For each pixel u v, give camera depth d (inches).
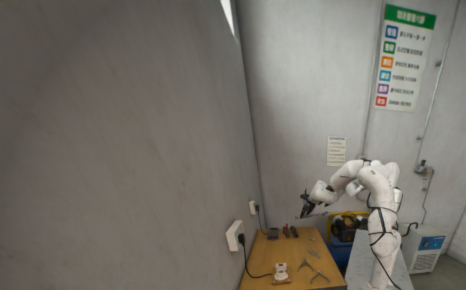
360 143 73.74
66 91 8.02
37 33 7.18
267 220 81.42
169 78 15.95
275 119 64.06
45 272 6.88
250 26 52.23
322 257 42.64
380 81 64.85
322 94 63.36
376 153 76.99
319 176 76.75
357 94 65.46
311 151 71.44
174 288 14.47
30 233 6.56
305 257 42.37
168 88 15.69
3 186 6.01
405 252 91.15
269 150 68.30
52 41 7.65
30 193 6.64
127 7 11.83
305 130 67.56
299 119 65.52
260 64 56.48
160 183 13.74
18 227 6.28
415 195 90.99
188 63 19.72
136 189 11.45
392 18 57.47
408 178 85.67
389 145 76.49
